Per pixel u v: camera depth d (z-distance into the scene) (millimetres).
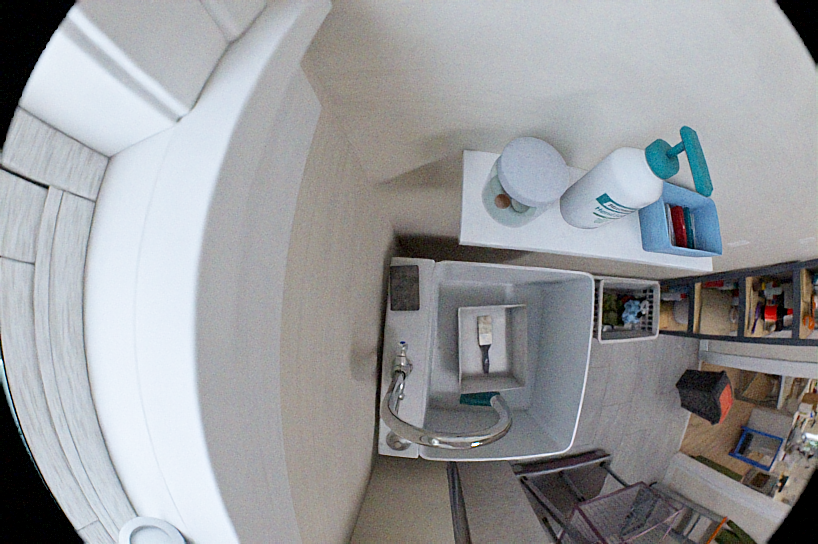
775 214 188
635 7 73
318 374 267
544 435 693
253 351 130
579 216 264
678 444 1306
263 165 127
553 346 821
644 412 1375
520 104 214
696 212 285
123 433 52
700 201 257
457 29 138
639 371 1420
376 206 515
